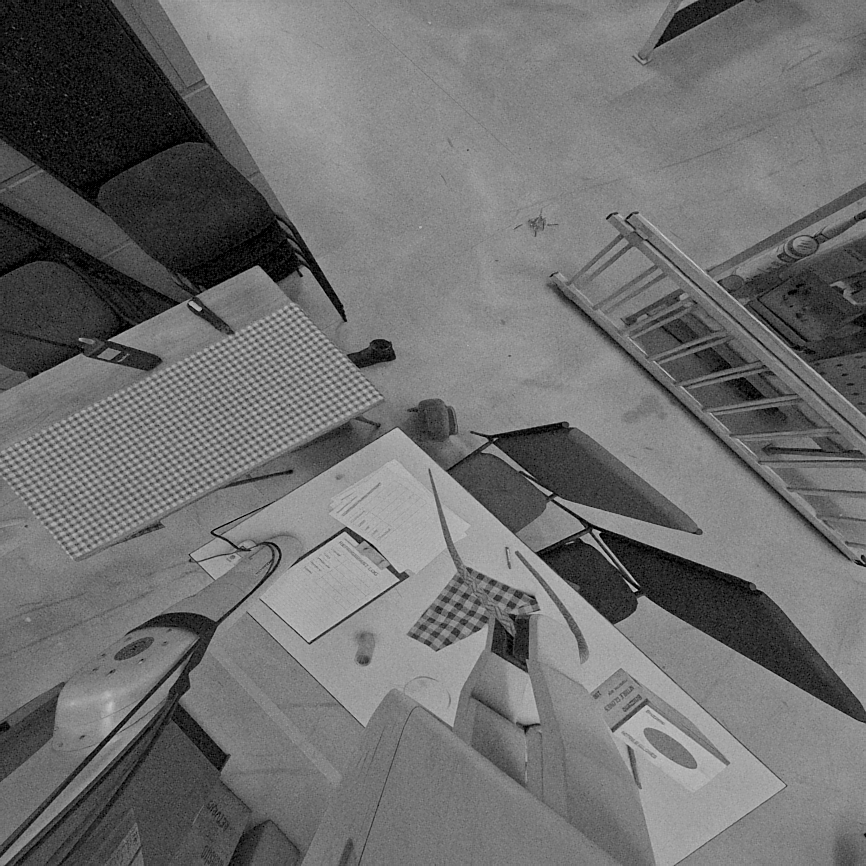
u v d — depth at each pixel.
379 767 0.088
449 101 1.384
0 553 1.243
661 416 1.292
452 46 1.402
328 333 1.310
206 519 1.256
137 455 0.547
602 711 0.489
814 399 0.914
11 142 0.515
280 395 0.556
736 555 1.255
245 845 1.129
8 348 0.649
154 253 0.581
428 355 1.306
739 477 1.276
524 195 1.355
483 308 1.320
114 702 0.217
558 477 0.667
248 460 0.548
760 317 1.015
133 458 0.547
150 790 0.966
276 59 1.394
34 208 0.697
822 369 1.023
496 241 1.340
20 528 1.251
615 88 1.391
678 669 1.224
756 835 1.185
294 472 1.271
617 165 1.366
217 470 0.546
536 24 1.411
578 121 1.380
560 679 0.072
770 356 0.930
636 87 1.392
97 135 0.550
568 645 0.082
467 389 1.296
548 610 0.533
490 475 0.800
